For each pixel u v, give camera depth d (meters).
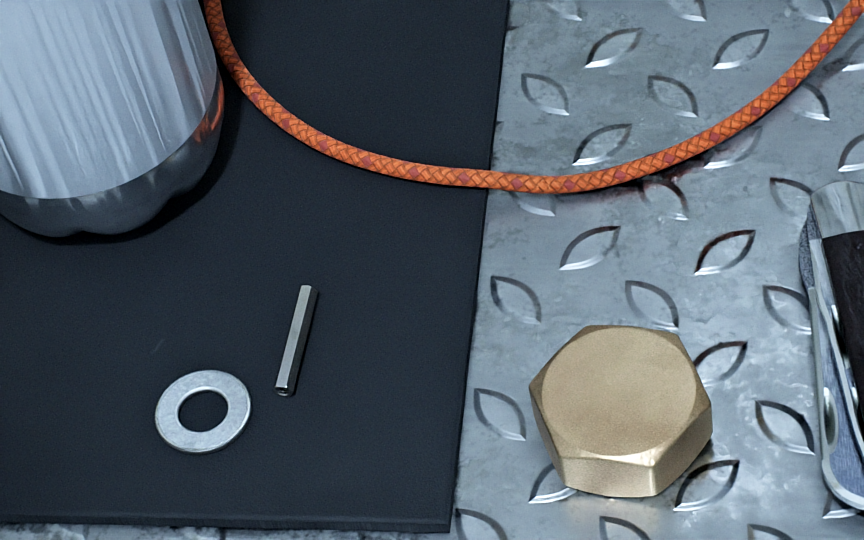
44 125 0.526
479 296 0.553
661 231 0.558
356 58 0.600
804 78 0.577
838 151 0.565
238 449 0.531
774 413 0.522
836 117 0.572
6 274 0.572
